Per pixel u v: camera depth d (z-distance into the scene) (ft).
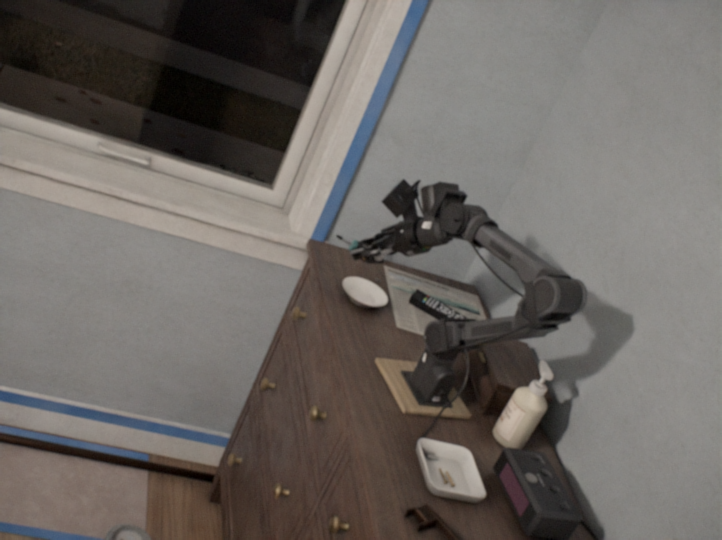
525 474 5.690
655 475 5.557
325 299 6.926
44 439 8.521
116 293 8.059
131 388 8.571
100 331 8.222
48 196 7.480
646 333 5.967
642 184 6.410
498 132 7.865
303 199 7.927
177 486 8.695
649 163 6.398
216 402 8.799
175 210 7.606
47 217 7.614
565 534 5.583
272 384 7.640
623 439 5.909
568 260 7.019
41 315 8.052
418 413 6.137
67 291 7.976
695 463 5.282
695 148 5.988
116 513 8.137
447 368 6.179
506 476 5.774
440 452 5.856
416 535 5.170
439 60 7.469
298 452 6.708
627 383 6.014
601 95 7.183
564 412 6.569
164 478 8.715
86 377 8.436
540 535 5.529
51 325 8.116
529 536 5.553
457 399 6.426
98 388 8.515
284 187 8.121
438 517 5.284
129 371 8.476
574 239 7.017
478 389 6.614
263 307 8.360
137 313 8.190
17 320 8.040
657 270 6.026
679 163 6.099
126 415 8.689
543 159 7.757
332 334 6.560
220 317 8.342
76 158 7.581
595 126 7.149
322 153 7.752
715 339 5.386
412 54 7.410
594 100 7.258
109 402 8.610
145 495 8.442
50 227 7.661
